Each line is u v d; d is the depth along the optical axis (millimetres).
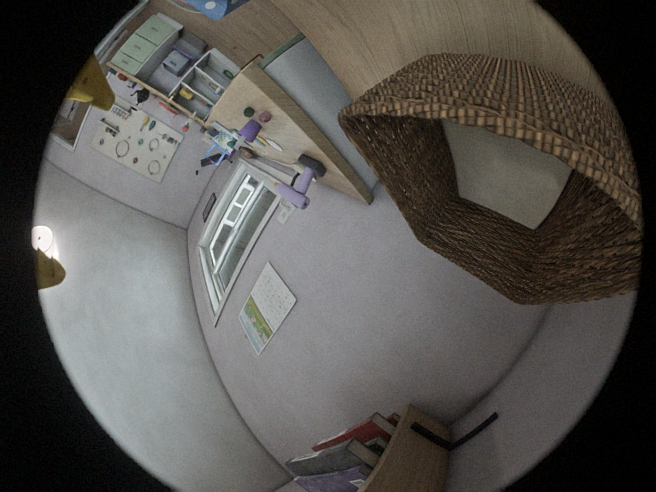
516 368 213
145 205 1548
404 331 460
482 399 241
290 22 556
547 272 139
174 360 669
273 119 347
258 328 756
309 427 454
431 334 417
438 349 389
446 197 369
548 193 119
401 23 90
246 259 965
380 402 398
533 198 154
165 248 1539
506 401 149
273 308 741
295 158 645
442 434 205
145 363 442
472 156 205
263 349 708
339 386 485
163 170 1572
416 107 75
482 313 358
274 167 1132
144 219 1501
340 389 479
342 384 484
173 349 738
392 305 506
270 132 471
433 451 144
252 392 658
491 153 170
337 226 703
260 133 549
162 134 1315
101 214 742
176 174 1771
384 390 412
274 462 381
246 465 268
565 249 101
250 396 656
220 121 716
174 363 649
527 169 133
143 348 515
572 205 93
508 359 255
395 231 576
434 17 61
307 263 724
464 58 80
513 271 244
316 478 111
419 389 363
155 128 1187
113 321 406
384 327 495
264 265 865
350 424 399
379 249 587
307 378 553
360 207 676
